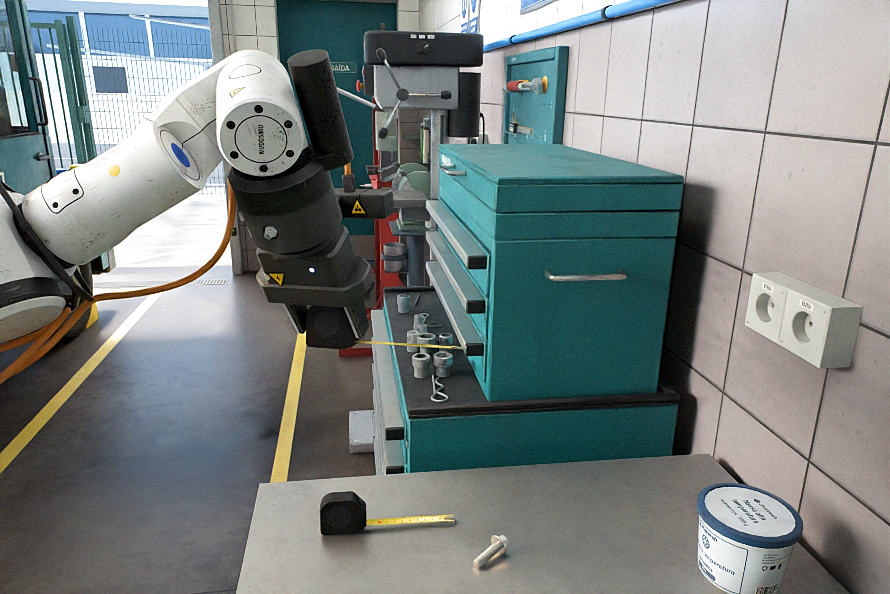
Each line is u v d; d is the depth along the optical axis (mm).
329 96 552
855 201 767
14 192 570
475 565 795
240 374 3430
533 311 1048
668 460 1034
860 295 764
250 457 2666
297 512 895
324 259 622
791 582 784
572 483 969
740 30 976
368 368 3523
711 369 1078
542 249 1018
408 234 2961
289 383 3331
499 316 1042
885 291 729
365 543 836
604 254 1035
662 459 1037
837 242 796
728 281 1022
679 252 1169
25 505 2357
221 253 612
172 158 544
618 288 1057
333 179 5418
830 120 803
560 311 1054
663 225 1035
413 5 4918
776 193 904
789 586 778
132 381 3336
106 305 4473
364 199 684
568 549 831
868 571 769
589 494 944
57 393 3198
